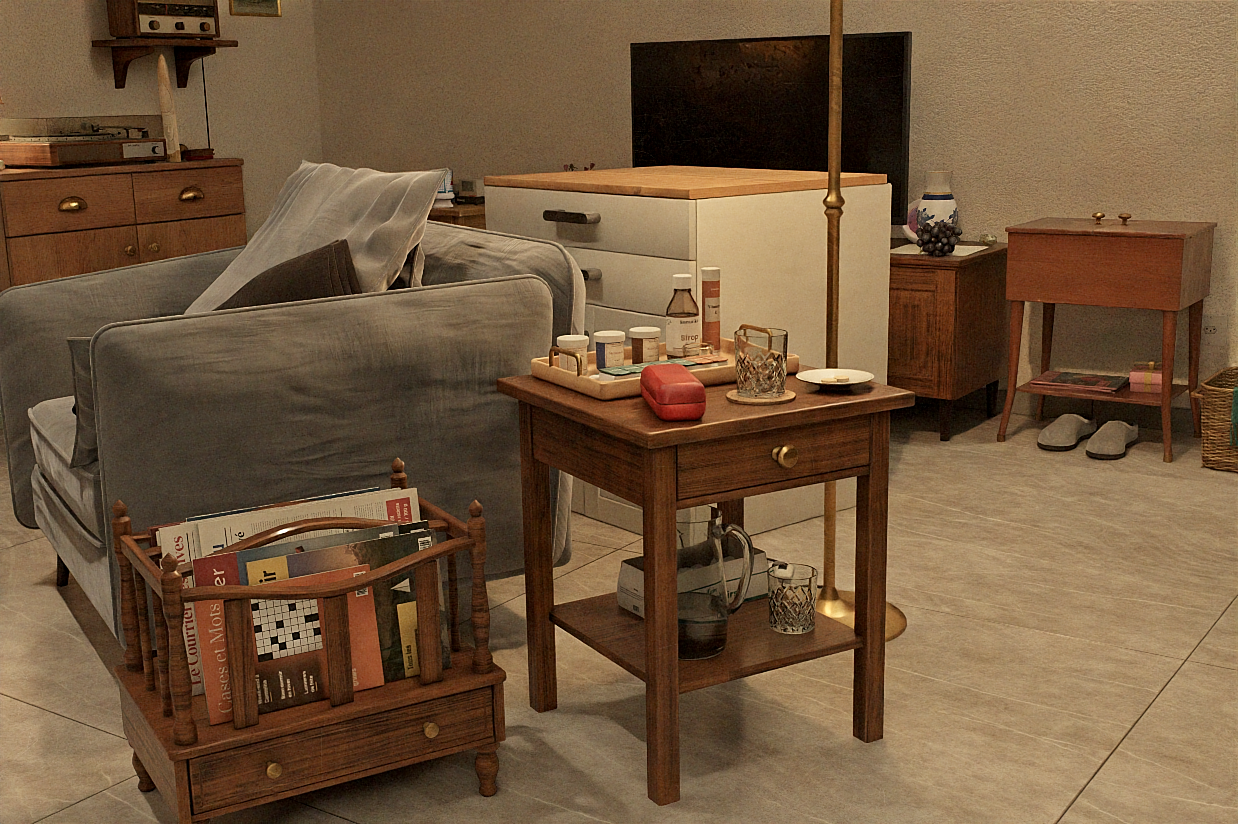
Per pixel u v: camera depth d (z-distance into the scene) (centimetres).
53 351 290.9
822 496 340.3
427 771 217.6
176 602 180.6
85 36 493.6
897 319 405.1
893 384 409.6
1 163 435.6
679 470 196.8
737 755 220.7
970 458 391.1
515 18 519.6
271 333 226.9
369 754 197.0
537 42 516.2
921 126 441.3
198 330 221.7
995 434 416.9
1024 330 435.5
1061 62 414.1
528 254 260.1
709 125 456.5
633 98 470.7
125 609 206.7
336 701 195.1
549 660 236.2
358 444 234.6
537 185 340.1
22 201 432.9
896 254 407.3
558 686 247.5
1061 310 428.0
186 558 198.6
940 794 207.4
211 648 189.8
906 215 427.1
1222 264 400.1
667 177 340.5
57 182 441.7
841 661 255.7
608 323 326.7
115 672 209.0
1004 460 388.3
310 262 263.6
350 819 203.8
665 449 194.8
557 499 260.2
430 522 208.4
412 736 199.9
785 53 436.8
